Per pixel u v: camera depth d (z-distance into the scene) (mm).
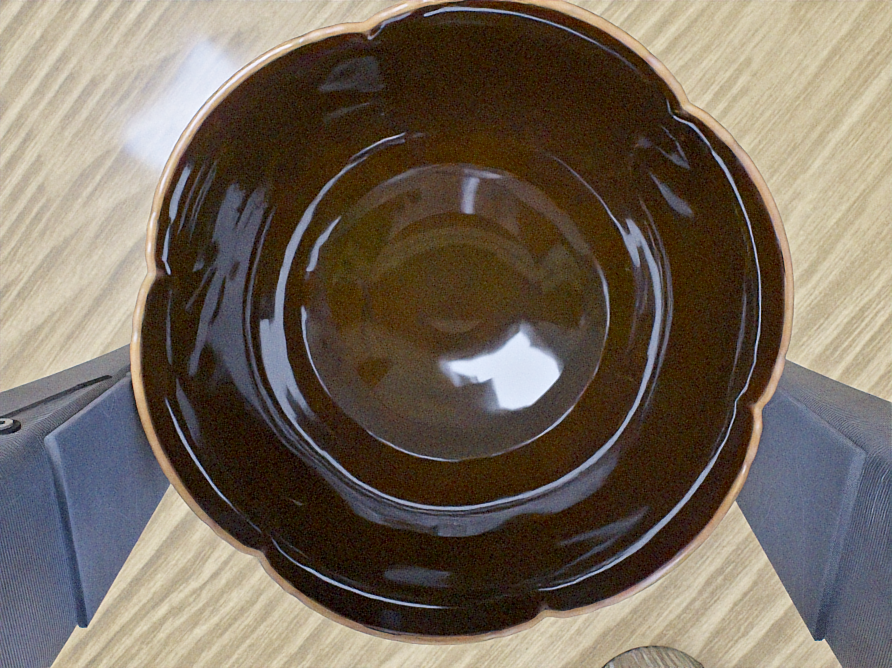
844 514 79
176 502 365
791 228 357
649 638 378
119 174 347
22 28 339
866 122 352
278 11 341
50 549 78
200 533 367
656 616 377
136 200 349
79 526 82
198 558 368
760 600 378
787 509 92
